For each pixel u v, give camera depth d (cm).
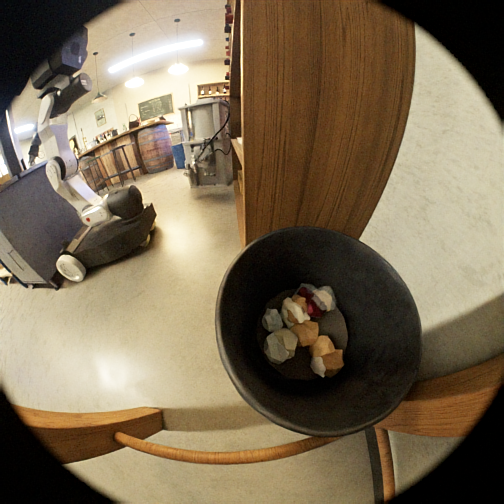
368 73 6.8
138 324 43.1
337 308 27.9
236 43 15.7
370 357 16.2
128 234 60.1
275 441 19.7
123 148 164.5
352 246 23.6
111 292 51.4
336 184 20.5
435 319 11.4
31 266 26.1
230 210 101.6
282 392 16.2
